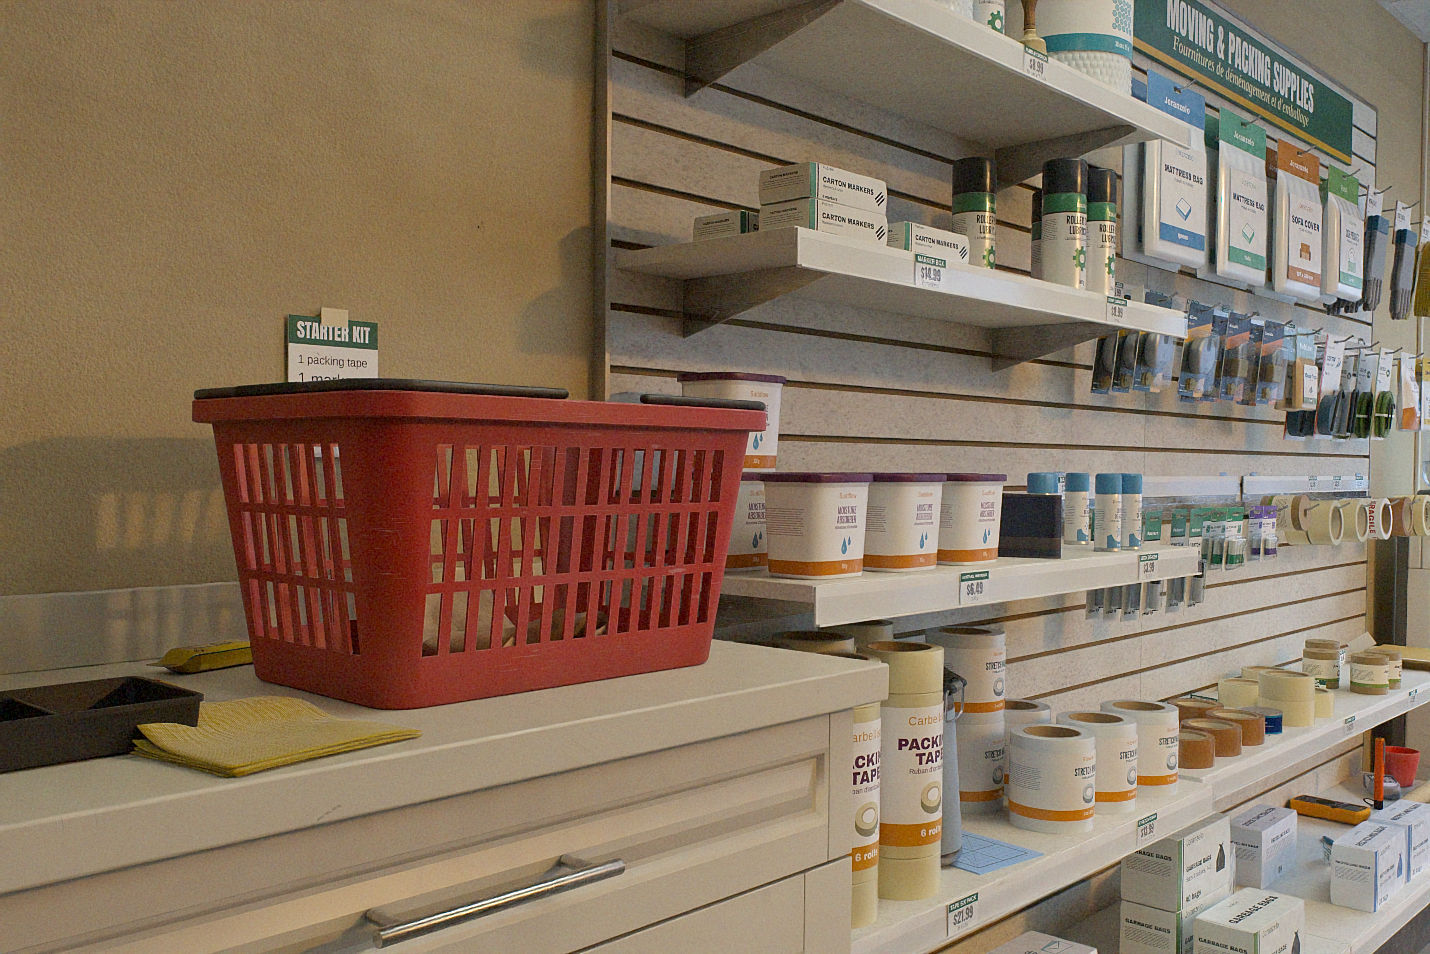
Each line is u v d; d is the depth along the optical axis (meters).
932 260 1.541
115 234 1.140
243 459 1.085
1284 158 2.675
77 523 1.122
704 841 1.053
